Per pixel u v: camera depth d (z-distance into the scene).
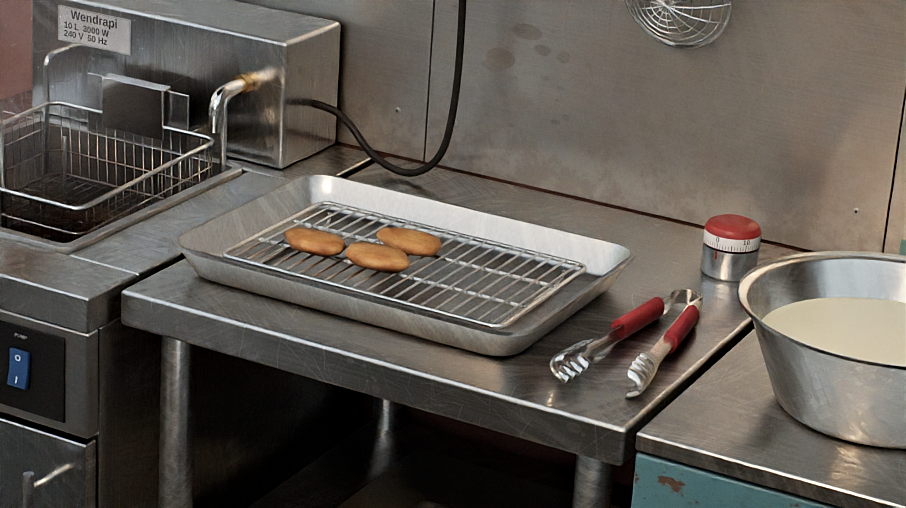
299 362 2.158
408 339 2.167
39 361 2.268
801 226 2.474
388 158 2.697
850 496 1.912
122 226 2.406
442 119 2.658
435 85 2.649
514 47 2.583
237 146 2.647
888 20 2.356
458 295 2.222
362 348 2.138
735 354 2.184
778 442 1.996
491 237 2.407
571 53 2.549
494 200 2.575
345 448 2.699
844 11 2.377
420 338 2.171
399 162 2.685
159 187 2.678
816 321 2.110
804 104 2.430
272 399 2.605
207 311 2.201
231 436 2.536
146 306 2.231
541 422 2.043
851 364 1.937
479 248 2.409
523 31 2.571
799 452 1.979
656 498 2.007
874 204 2.424
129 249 2.349
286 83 2.591
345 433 2.798
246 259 2.272
